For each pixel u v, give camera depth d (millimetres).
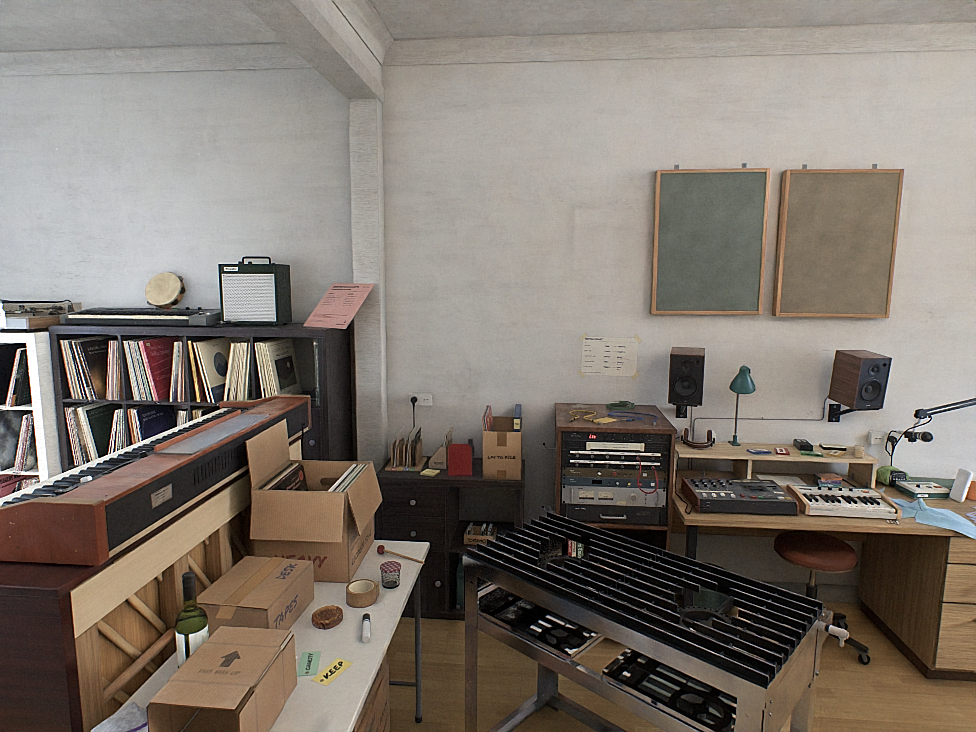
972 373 3178
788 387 3276
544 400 3411
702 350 3113
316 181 3364
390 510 3154
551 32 3042
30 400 3252
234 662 1408
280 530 2049
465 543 3212
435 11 2810
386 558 2285
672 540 3452
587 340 3341
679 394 3088
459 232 3329
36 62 3388
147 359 3168
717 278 3169
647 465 2842
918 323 3170
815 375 3254
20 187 3531
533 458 3463
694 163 3166
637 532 3425
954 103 3014
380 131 3254
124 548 1554
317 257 3422
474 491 3523
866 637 3067
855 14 2817
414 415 3494
